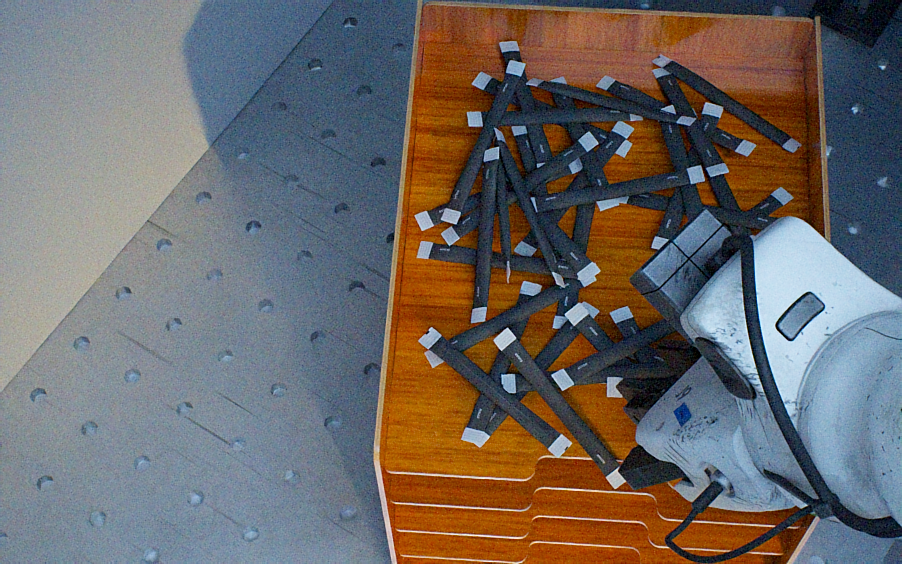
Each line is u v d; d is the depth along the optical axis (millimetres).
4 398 1172
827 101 1277
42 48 992
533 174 952
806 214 963
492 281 947
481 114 974
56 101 1037
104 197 1160
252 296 1207
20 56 976
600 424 903
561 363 921
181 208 1244
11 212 1059
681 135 967
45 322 1179
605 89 1004
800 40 999
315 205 1243
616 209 968
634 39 1010
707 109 980
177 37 1133
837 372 587
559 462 951
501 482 946
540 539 1044
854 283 615
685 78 1003
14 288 1113
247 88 1275
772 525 930
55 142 1062
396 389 916
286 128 1276
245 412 1163
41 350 1190
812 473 584
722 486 677
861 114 1270
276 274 1215
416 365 922
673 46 1014
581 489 943
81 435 1157
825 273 614
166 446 1152
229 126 1279
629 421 903
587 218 958
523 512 995
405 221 954
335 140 1270
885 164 1248
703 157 947
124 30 1066
